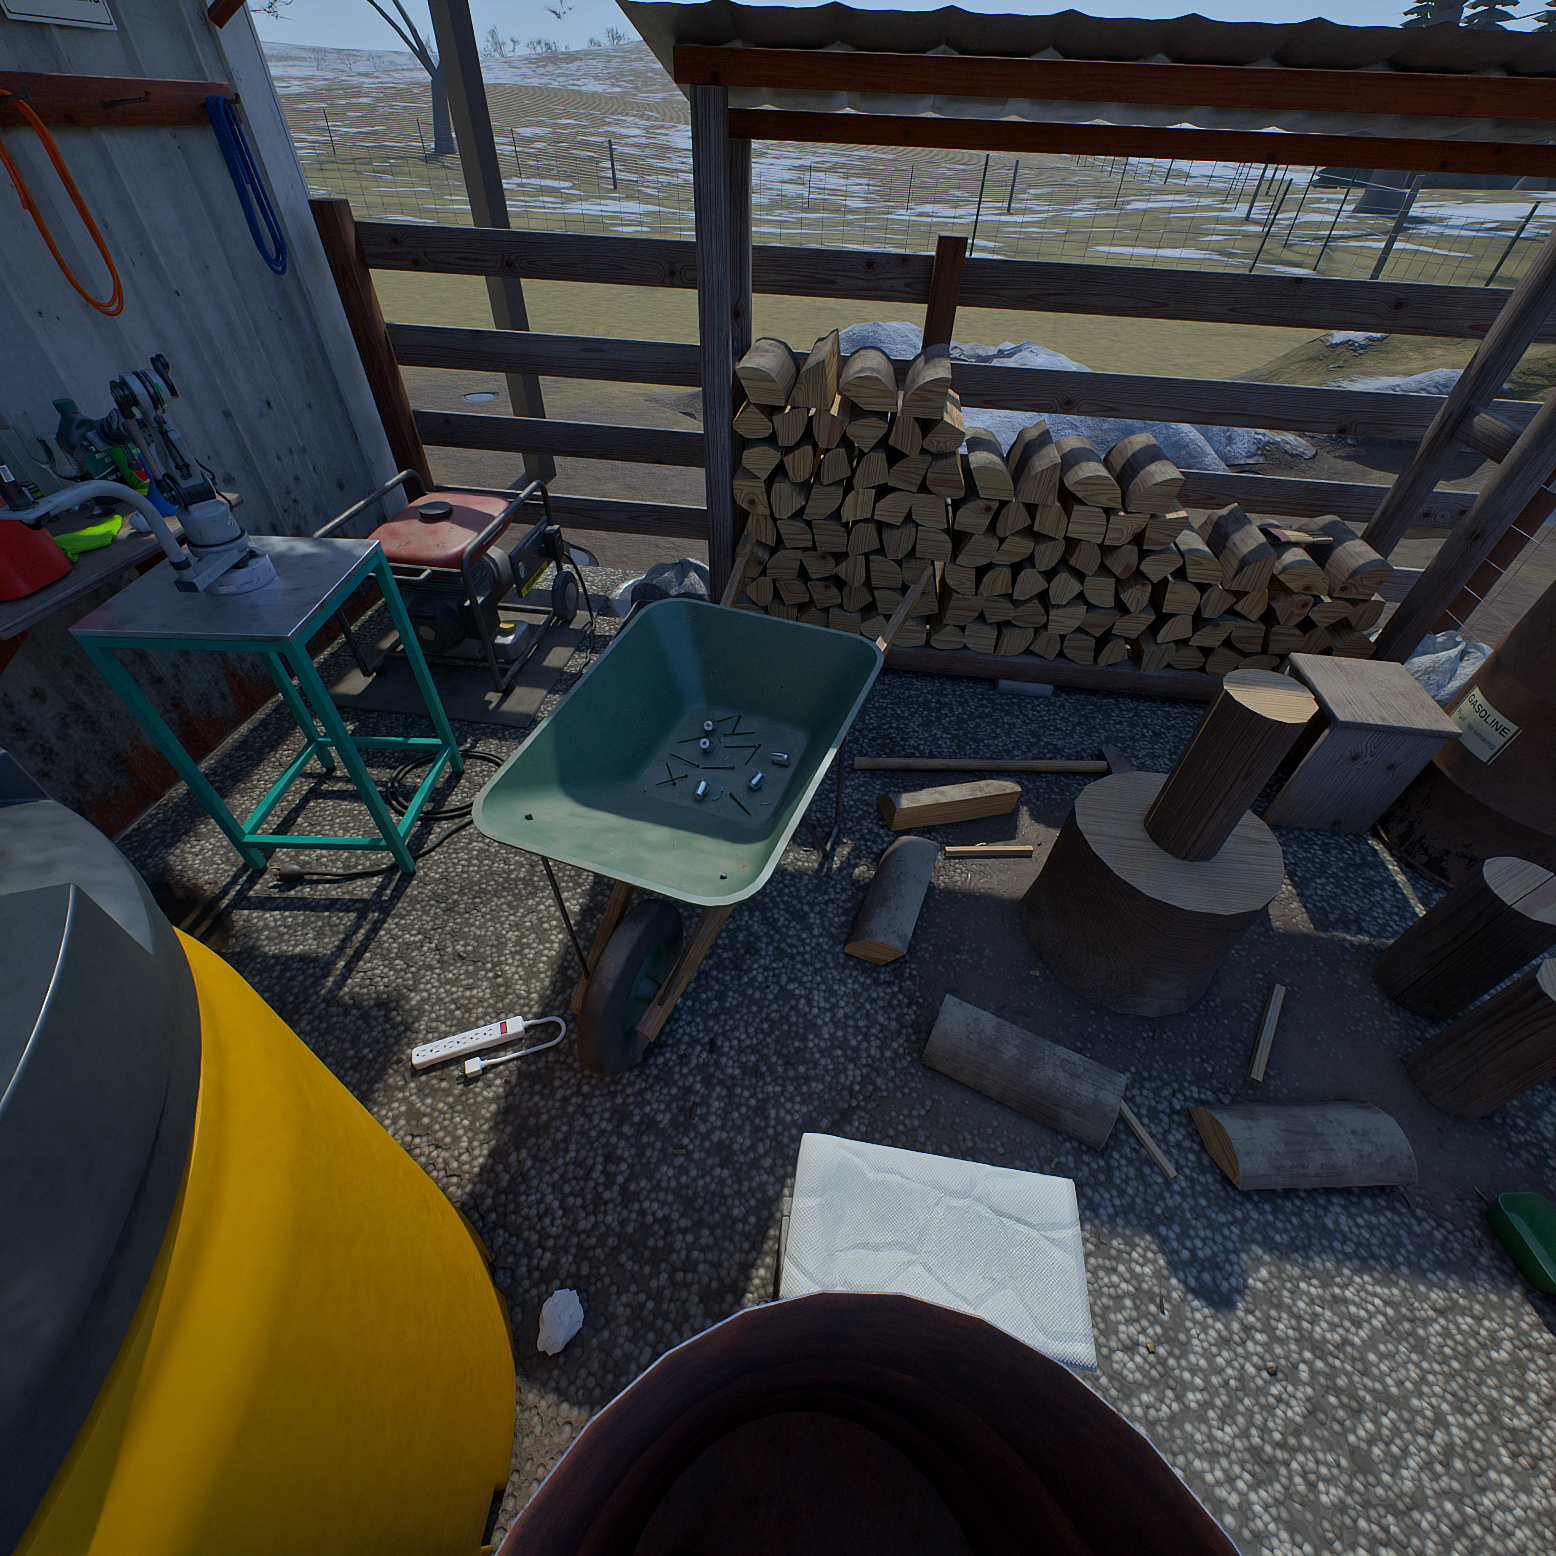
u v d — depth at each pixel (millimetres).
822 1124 1507
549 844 1227
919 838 1986
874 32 1505
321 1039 1606
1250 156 1879
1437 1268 1351
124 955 496
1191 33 1426
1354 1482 1132
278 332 2380
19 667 1743
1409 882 2052
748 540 2357
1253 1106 1507
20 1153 374
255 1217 576
